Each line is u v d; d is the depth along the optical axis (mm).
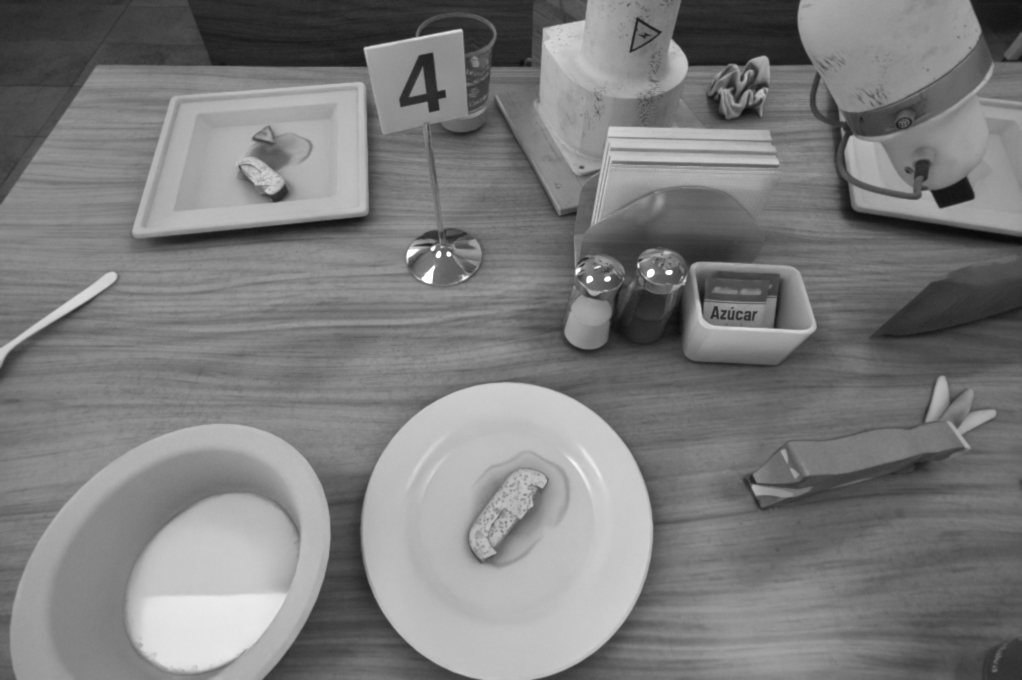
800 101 637
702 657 334
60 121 609
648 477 394
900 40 320
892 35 320
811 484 346
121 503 343
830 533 374
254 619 340
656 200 410
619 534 358
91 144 588
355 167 554
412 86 361
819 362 447
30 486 389
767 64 606
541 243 516
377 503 365
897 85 337
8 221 527
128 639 333
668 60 527
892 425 418
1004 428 417
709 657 334
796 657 335
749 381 437
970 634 343
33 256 504
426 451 388
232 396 428
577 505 376
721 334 404
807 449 340
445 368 442
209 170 566
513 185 559
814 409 424
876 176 549
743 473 396
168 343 454
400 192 553
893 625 345
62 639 299
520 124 598
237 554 360
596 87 508
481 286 488
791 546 369
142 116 615
